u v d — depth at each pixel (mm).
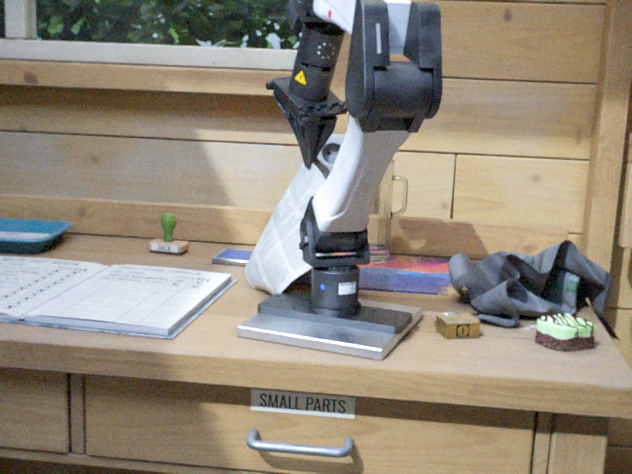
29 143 1733
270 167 1682
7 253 1491
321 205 1102
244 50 1612
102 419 1123
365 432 1082
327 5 1068
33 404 1131
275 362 1036
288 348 1074
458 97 1611
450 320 1138
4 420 1141
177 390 1102
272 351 1062
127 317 1127
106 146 1715
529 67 1585
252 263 1317
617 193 1542
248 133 1674
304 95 1201
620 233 1545
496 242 1558
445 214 1658
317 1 1086
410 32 947
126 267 1375
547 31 1568
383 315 1140
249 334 1101
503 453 1065
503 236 1554
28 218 1660
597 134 1542
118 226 1641
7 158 1745
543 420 1055
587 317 1249
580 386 995
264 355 1047
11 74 1636
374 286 1357
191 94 1672
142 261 1471
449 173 1642
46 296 1221
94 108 1701
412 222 1569
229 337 1106
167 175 1711
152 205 1624
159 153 1704
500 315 1243
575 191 1619
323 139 1232
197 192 1710
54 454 1148
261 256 1290
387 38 913
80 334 1097
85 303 1179
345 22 1018
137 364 1058
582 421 1044
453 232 1564
